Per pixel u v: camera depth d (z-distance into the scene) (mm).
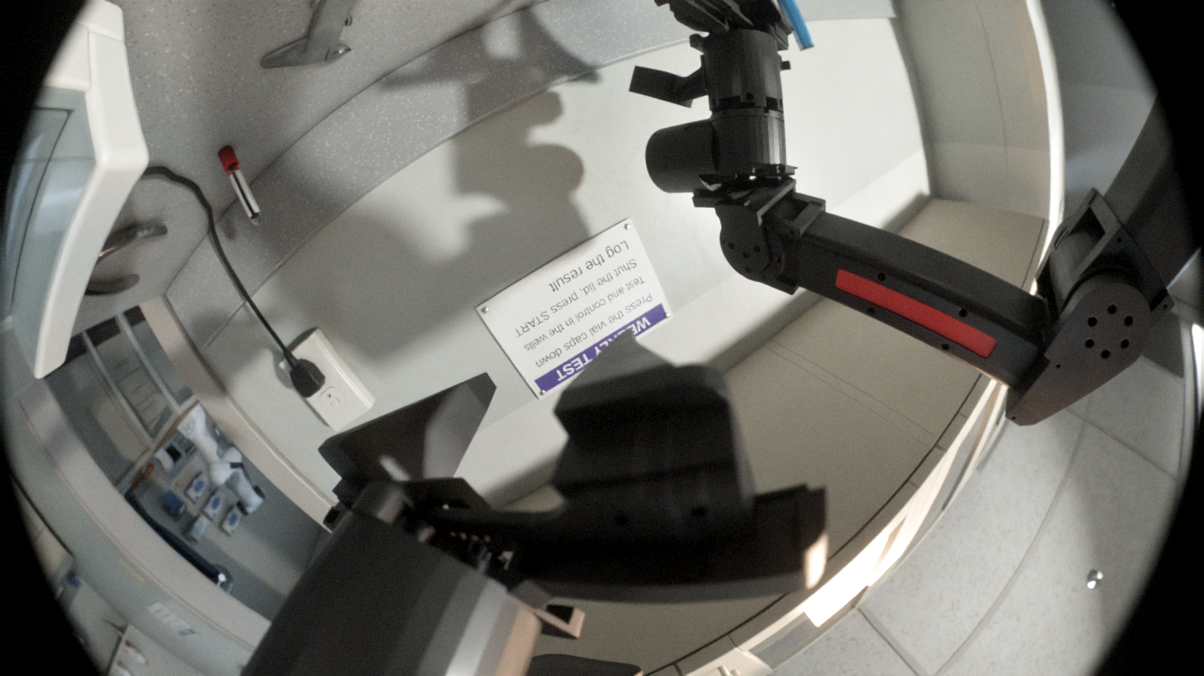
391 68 248
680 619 254
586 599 56
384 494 61
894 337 388
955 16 274
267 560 1540
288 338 319
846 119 445
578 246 392
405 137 283
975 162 444
